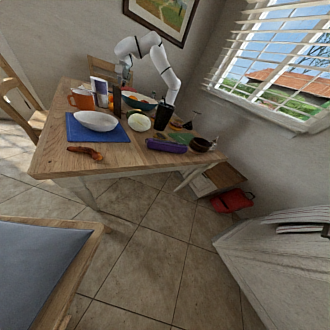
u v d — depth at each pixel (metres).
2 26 0.776
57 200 0.820
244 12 0.853
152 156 0.459
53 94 1.183
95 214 0.830
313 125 0.712
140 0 0.860
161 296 0.633
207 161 0.596
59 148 0.341
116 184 1.070
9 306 0.235
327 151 0.696
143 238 0.813
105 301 0.562
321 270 0.398
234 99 1.133
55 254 0.312
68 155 0.333
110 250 0.709
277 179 0.925
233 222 1.172
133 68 1.212
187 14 0.999
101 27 0.913
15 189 0.789
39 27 0.824
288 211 0.731
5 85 0.625
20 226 0.340
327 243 0.432
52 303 0.294
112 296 0.580
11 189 0.782
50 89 1.141
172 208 1.069
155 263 0.731
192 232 0.958
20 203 0.741
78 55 1.004
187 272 0.748
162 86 1.475
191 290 0.690
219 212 1.138
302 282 0.449
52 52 0.943
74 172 0.308
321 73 0.698
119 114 0.600
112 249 0.715
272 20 0.741
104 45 1.003
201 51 1.279
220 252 0.801
